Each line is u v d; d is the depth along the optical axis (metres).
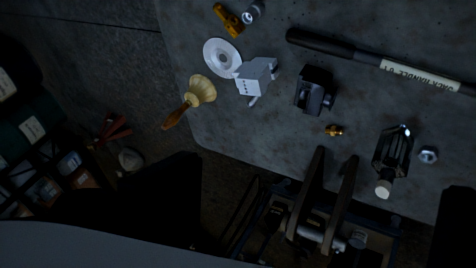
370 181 0.702
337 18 0.504
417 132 0.560
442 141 0.545
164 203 0.081
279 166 0.842
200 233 4.044
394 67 0.485
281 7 0.543
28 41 3.085
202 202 3.354
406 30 0.460
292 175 0.838
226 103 0.787
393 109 0.557
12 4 2.771
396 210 0.718
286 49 0.594
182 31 0.704
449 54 0.448
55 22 2.566
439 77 0.461
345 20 0.500
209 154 2.631
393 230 1.814
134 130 3.085
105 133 2.956
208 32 0.667
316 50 0.536
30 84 3.351
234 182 2.719
